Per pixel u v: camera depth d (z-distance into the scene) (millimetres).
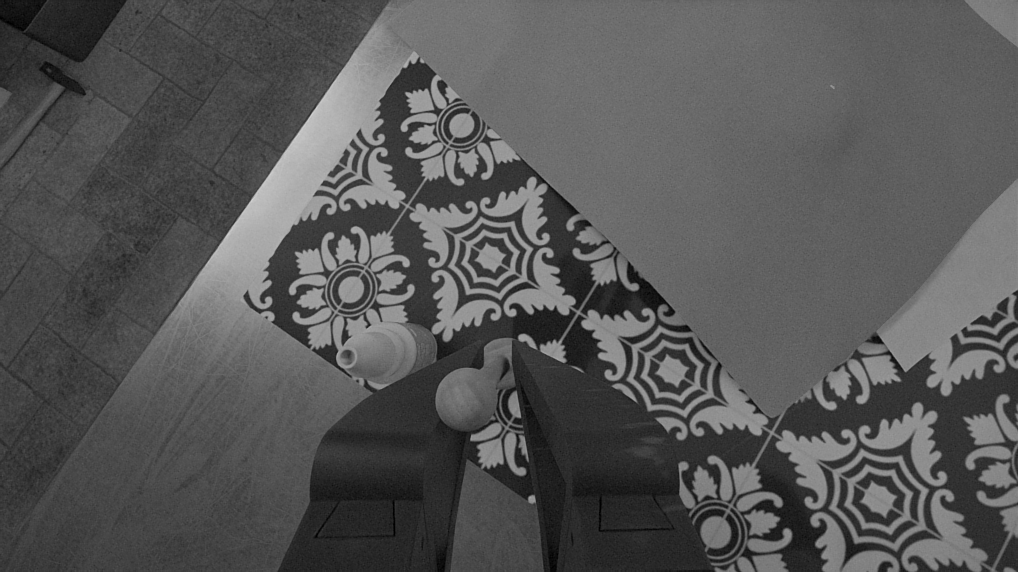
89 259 874
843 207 153
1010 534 161
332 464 66
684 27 171
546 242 187
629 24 183
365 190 195
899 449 167
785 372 167
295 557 58
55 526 188
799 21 152
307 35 911
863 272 160
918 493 164
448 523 93
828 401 171
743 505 168
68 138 914
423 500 67
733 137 156
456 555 176
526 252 187
